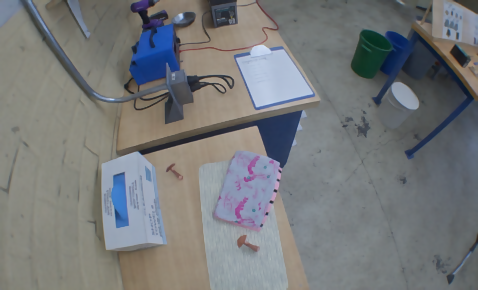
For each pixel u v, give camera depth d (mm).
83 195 387
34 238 196
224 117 653
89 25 475
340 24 2495
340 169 1462
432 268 1010
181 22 981
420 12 3318
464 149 1489
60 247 255
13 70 186
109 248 360
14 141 196
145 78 719
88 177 427
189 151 598
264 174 542
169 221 500
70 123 385
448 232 1123
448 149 1500
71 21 371
